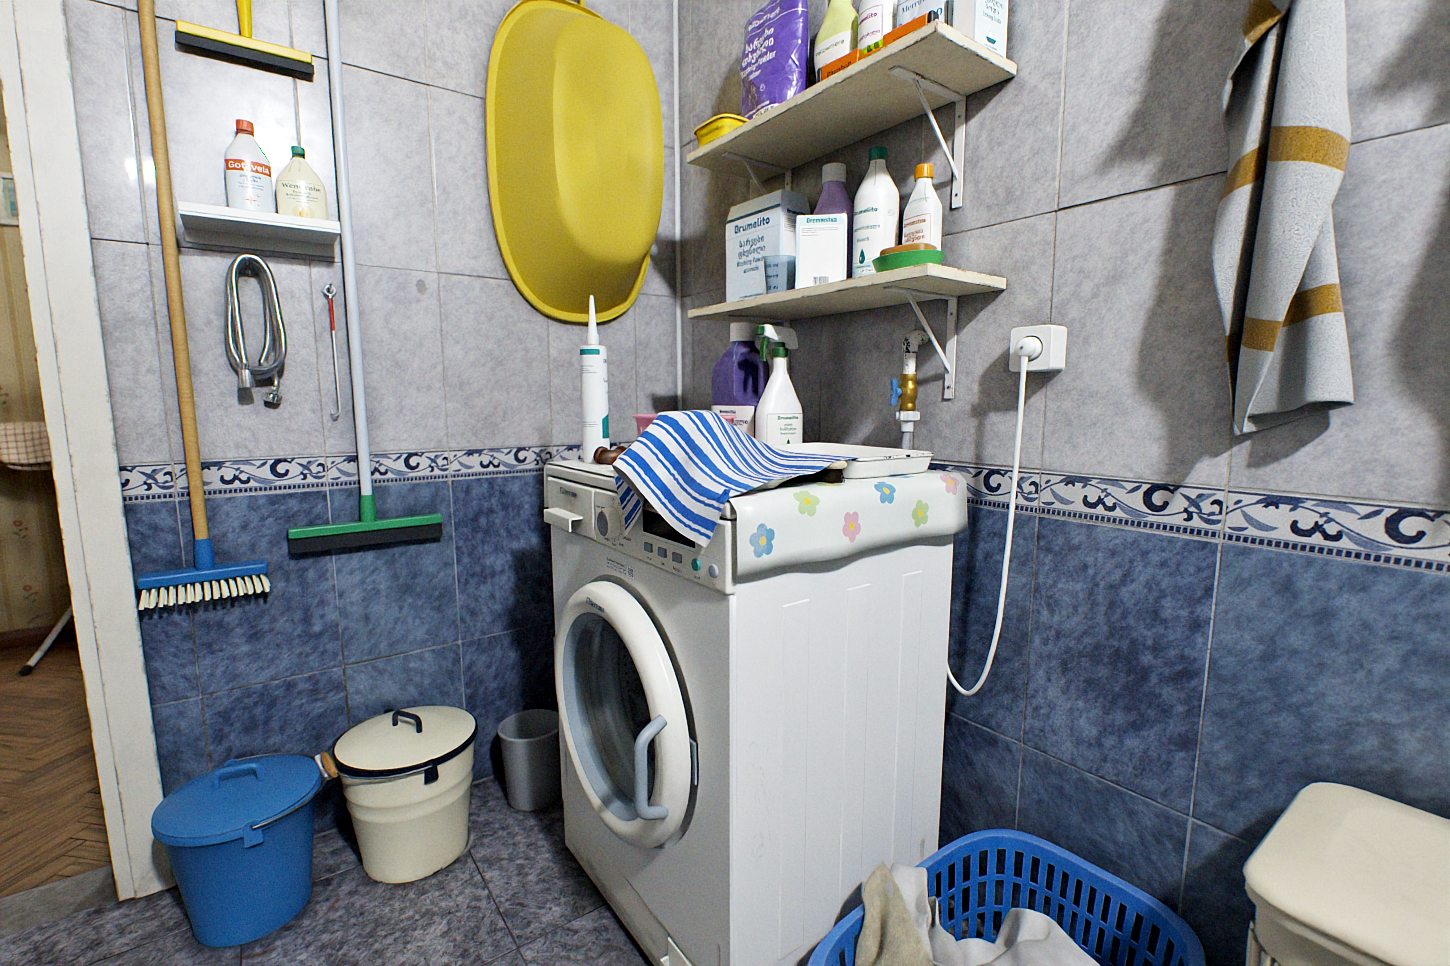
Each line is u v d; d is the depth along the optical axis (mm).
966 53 953
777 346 1281
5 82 1045
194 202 1205
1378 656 739
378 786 1246
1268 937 617
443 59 1428
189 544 1257
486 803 1568
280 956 1129
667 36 1741
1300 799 732
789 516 836
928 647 1076
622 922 1209
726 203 1642
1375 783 749
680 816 933
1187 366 870
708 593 853
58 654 2473
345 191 1314
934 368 1190
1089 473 985
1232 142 779
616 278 1574
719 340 1714
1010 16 1021
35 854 1377
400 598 1498
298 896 1223
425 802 1286
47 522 2572
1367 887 588
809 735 926
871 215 1162
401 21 1371
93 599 1172
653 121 1515
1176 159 858
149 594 1222
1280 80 700
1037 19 988
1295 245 696
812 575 894
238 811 1131
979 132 1080
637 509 961
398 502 1473
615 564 1067
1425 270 684
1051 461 1030
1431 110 669
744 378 1377
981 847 1071
